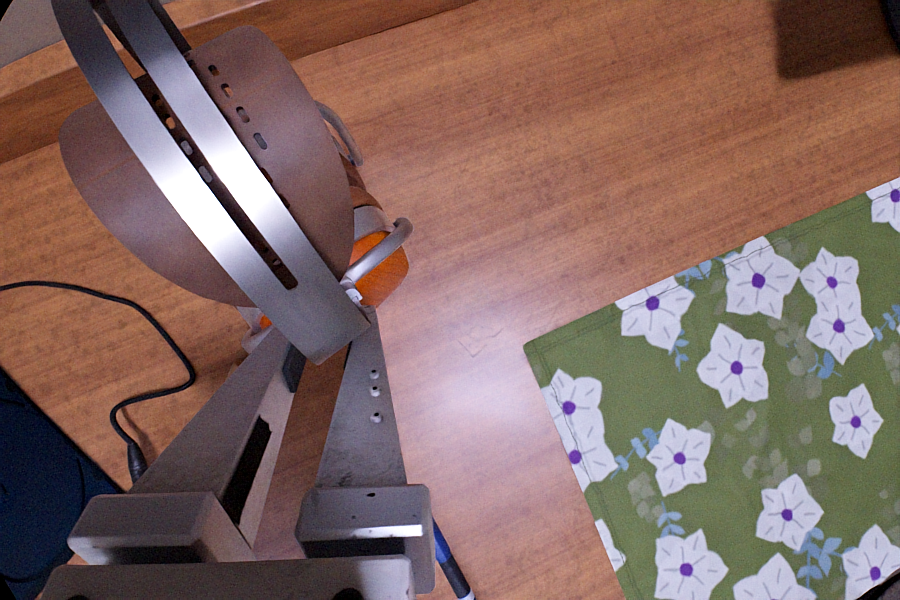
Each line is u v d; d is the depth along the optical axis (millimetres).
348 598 78
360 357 145
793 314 348
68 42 96
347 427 120
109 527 92
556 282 330
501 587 310
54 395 288
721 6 362
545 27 344
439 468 311
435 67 332
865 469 345
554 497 318
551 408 322
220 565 84
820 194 359
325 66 323
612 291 334
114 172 117
